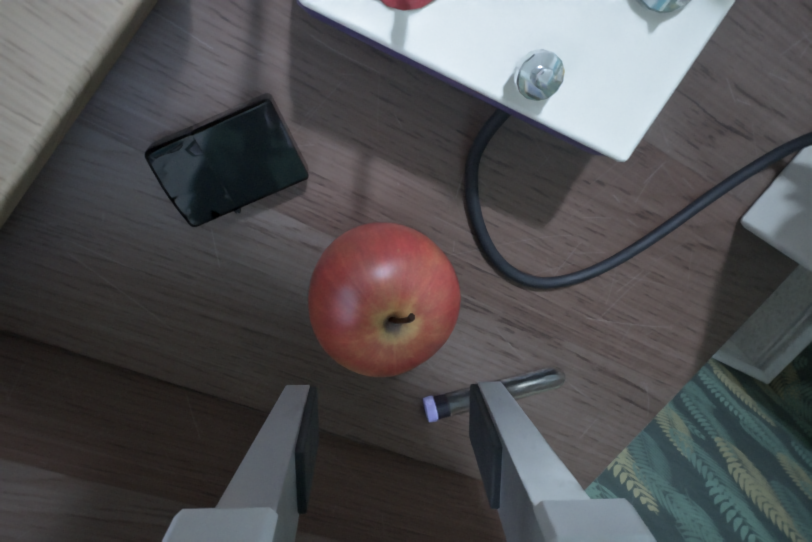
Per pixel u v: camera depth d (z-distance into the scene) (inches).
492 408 5.67
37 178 10.04
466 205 11.44
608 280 12.80
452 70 7.90
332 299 9.49
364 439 14.02
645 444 26.57
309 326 12.26
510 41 7.83
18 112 7.86
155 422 11.32
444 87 10.29
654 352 14.02
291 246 11.33
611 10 7.82
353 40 9.70
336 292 9.45
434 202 11.32
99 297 11.26
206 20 9.25
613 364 14.01
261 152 9.86
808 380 47.19
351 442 13.79
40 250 10.65
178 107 9.81
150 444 10.85
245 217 10.91
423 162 10.89
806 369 47.65
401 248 9.54
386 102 10.27
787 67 11.03
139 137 9.95
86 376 11.37
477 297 12.52
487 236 11.60
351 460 13.29
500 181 11.30
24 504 8.82
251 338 12.20
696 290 13.29
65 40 7.53
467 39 7.74
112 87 9.52
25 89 7.73
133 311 11.51
